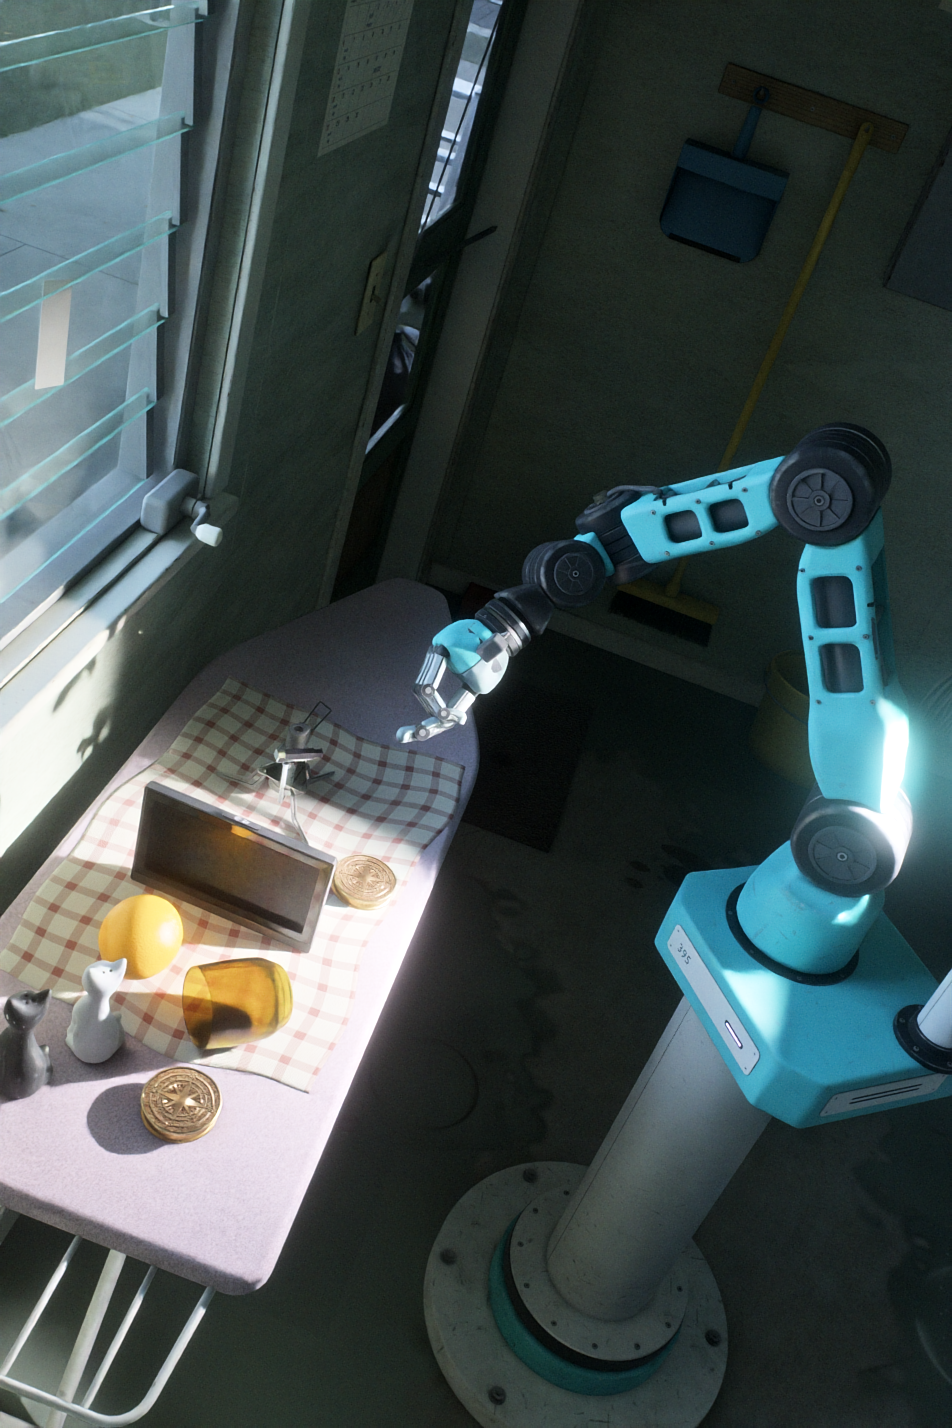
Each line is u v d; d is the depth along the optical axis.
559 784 3.108
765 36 2.751
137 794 1.473
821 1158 2.452
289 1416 1.851
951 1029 1.412
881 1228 2.364
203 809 1.290
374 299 1.960
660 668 3.619
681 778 3.264
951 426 3.082
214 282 1.424
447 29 1.835
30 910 1.309
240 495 1.721
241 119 1.323
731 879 1.586
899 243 2.857
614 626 3.599
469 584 3.597
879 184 2.846
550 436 3.351
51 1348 1.839
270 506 1.880
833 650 1.329
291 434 1.845
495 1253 2.049
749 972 1.469
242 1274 1.078
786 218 2.931
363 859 1.460
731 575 3.429
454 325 3.123
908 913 3.082
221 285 1.424
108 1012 1.177
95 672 1.450
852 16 2.692
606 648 3.629
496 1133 2.308
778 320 3.053
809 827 1.401
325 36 1.396
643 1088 1.727
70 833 1.406
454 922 2.678
